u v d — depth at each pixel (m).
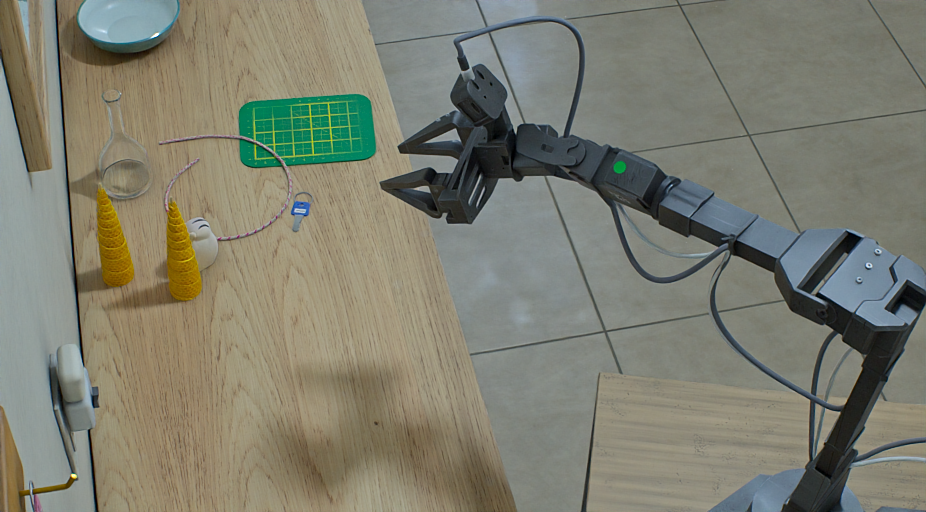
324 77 2.180
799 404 1.861
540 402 2.804
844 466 1.571
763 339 2.911
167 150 2.074
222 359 1.829
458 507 1.692
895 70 3.462
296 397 1.793
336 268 1.932
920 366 2.869
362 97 2.147
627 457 1.806
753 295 2.987
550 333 2.915
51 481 1.311
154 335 1.853
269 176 2.042
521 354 2.880
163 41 2.232
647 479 1.785
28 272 1.401
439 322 1.874
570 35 3.521
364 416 1.775
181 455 1.733
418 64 3.442
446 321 1.875
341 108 2.131
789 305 1.407
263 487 1.706
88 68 2.190
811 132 3.311
